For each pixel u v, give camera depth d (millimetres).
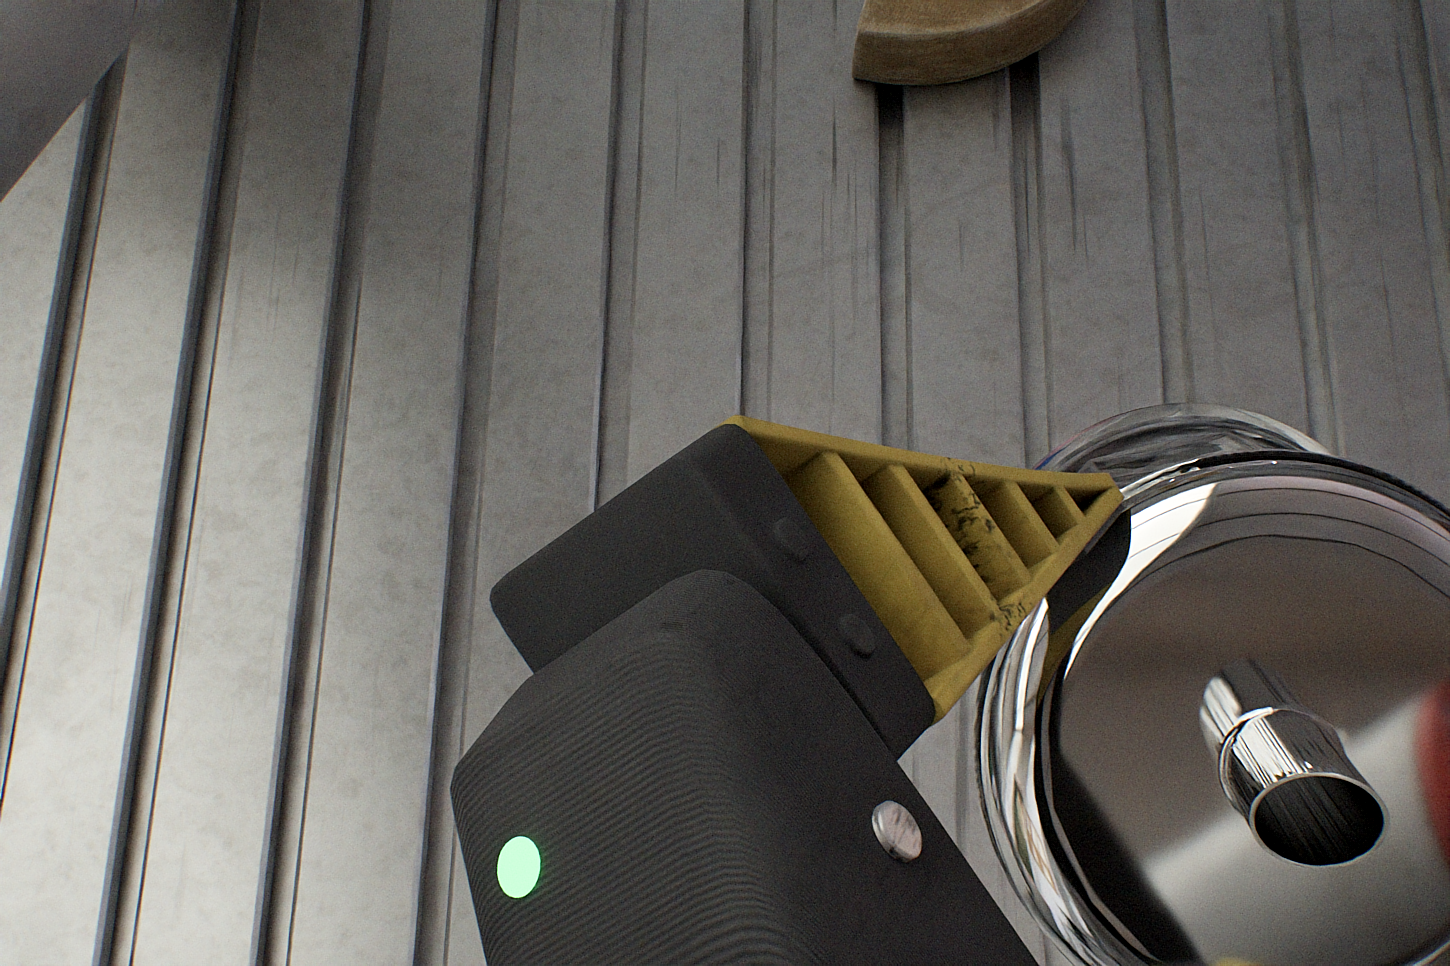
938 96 861
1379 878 338
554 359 814
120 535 786
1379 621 336
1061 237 832
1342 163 844
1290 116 869
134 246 838
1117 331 815
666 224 838
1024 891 345
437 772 760
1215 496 338
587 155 852
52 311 827
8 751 754
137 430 804
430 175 849
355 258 848
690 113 859
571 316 821
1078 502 338
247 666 764
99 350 818
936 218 837
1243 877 340
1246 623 337
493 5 889
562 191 845
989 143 851
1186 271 825
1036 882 343
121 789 747
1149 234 833
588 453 797
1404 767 337
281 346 818
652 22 878
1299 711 338
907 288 825
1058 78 863
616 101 870
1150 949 341
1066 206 838
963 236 833
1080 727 340
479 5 883
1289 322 815
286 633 769
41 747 753
